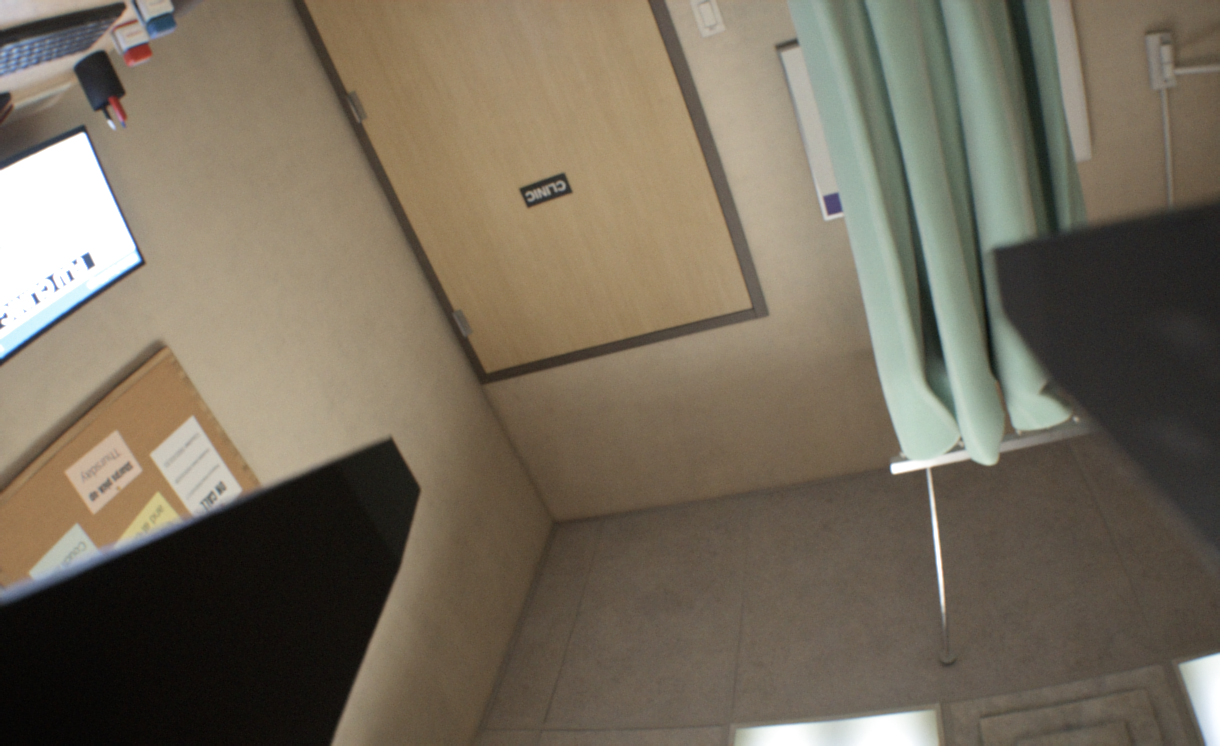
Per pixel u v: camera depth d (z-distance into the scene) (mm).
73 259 1079
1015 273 76
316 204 1962
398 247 2319
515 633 2499
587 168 2094
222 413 1529
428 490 2226
